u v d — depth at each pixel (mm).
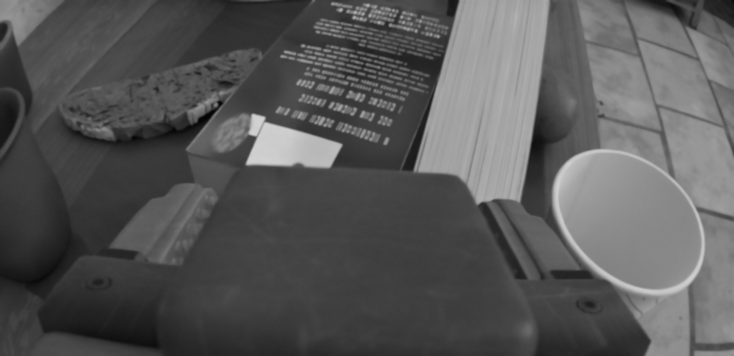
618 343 69
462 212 58
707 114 1808
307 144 249
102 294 73
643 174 231
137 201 341
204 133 251
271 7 514
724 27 2440
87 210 334
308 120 260
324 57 296
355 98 273
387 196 61
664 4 2457
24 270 269
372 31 317
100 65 450
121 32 488
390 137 257
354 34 314
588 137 399
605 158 232
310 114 263
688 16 2407
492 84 234
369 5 338
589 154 227
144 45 470
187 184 133
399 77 288
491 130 225
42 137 384
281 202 57
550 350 68
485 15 252
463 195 63
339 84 280
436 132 229
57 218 283
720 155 1645
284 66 289
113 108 387
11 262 256
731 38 2354
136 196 344
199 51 460
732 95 1927
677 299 1243
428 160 224
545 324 74
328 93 275
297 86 278
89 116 382
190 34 482
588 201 252
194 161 248
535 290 82
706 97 1888
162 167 363
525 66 236
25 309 278
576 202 251
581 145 392
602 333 71
